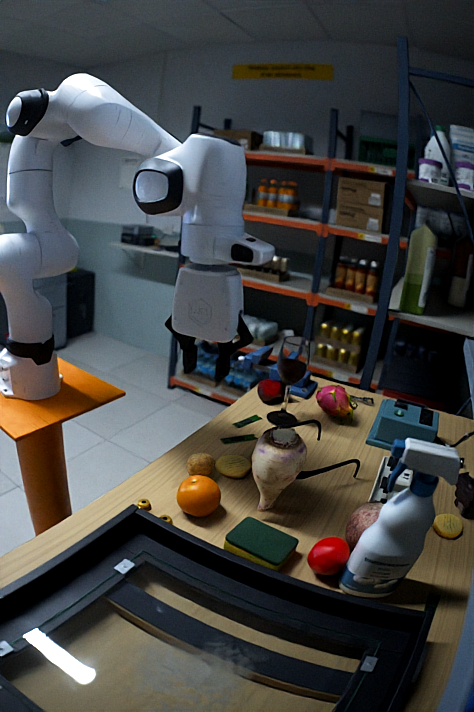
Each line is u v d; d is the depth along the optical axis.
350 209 2.139
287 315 2.926
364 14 1.728
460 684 0.103
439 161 1.167
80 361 3.292
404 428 0.800
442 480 0.696
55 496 1.019
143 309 3.619
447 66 1.904
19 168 0.794
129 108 0.663
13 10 1.852
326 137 2.513
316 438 0.870
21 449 0.962
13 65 2.790
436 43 1.770
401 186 1.015
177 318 0.622
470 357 0.748
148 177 0.575
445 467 0.371
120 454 2.157
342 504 0.647
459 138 1.149
